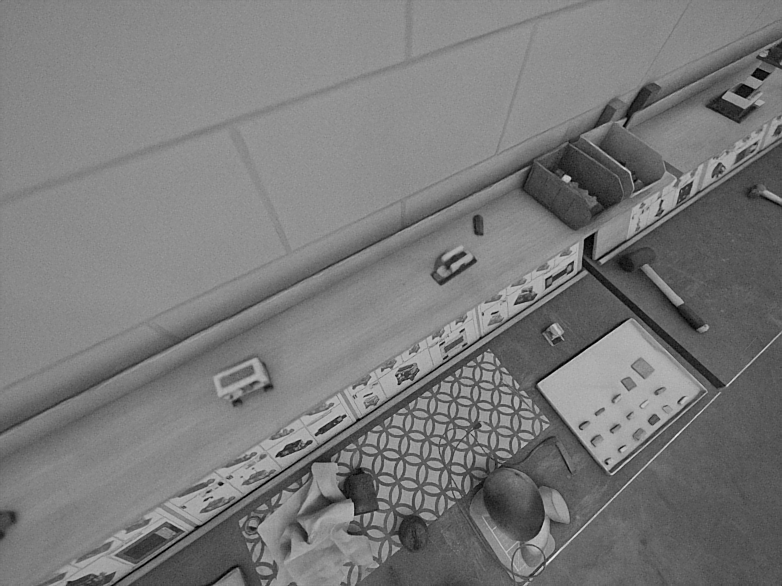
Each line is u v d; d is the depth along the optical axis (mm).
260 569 741
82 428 501
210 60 301
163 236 401
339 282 631
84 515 449
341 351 567
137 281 427
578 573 1438
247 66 320
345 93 396
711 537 1509
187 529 763
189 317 527
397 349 570
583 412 915
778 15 952
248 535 770
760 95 886
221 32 291
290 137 398
